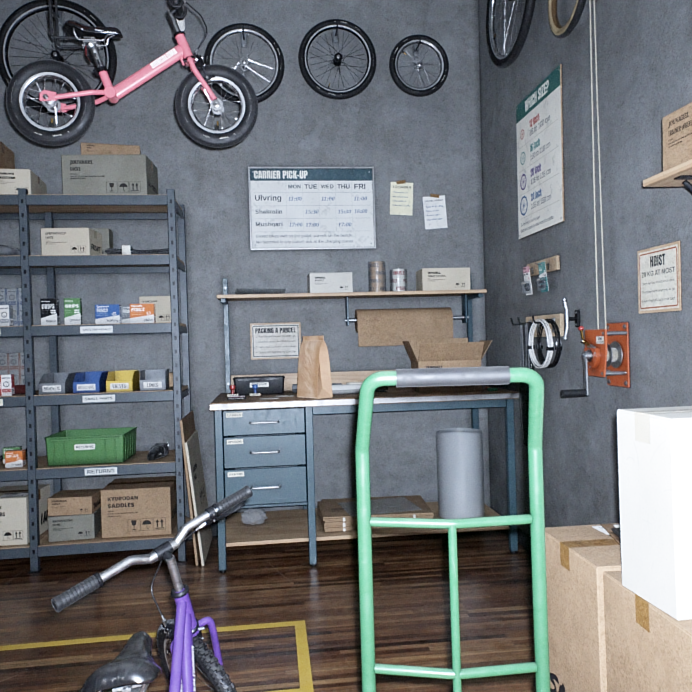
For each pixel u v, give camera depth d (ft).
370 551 4.148
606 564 4.862
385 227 14.038
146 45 13.464
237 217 13.691
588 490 9.861
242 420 11.480
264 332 13.756
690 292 7.360
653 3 7.936
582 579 5.034
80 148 13.335
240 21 13.669
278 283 13.795
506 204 12.847
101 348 13.409
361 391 3.904
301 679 7.807
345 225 13.897
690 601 3.898
